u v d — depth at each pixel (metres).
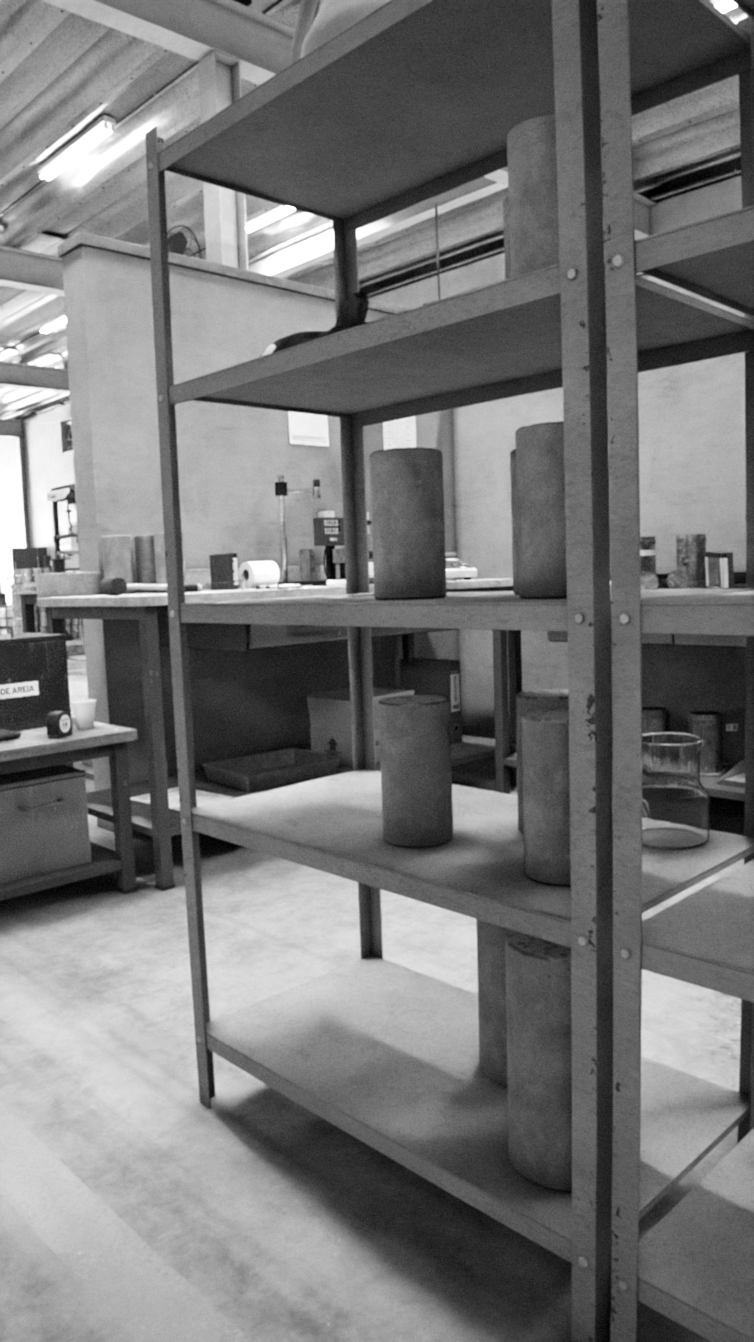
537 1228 1.067
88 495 3.263
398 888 1.182
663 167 8.312
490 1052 1.371
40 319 12.515
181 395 1.427
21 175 8.426
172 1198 1.338
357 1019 1.588
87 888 2.755
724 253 0.895
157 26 5.251
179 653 1.494
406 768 1.270
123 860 2.685
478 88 1.251
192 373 3.474
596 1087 0.985
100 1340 1.074
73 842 2.638
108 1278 1.177
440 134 1.386
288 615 1.289
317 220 9.466
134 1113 1.563
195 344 3.476
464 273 10.928
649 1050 1.712
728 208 8.594
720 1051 1.694
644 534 3.814
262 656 3.767
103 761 3.370
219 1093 1.620
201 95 5.650
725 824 3.188
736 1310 0.914
